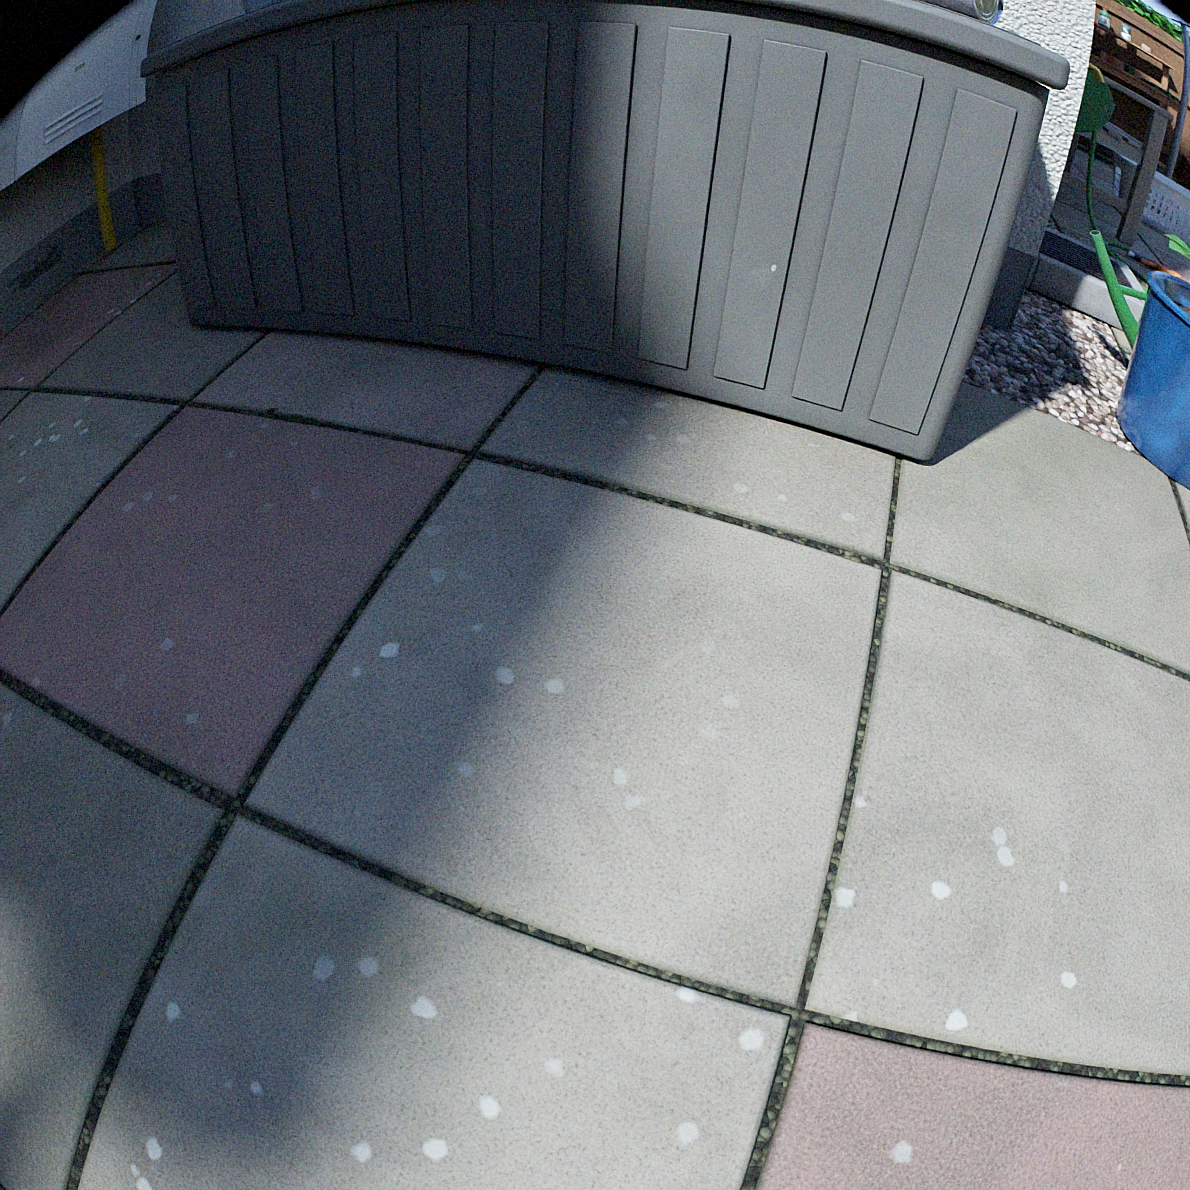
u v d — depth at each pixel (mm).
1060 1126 451
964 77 476
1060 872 578
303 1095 440
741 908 550
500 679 649
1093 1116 454
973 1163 439
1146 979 521
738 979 519
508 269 803
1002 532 817
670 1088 472
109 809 541
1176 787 635
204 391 887
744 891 558
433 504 773
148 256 1232
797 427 889
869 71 505
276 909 516
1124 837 600
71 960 460
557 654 668
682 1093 470
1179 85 2669
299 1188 399
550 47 563
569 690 647
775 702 657
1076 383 1090
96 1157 371
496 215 746
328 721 612
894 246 656
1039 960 533
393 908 528
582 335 854
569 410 873
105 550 708
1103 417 1035
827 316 744
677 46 536
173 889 512
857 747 641
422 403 871
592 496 787
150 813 545
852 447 877
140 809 546
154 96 1041
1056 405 1027
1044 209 948
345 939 510
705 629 696
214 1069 438
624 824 582
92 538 718
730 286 751
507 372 918
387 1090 451
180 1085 425
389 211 765
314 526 740
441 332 904
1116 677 708
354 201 763
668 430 862
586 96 604
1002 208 577
